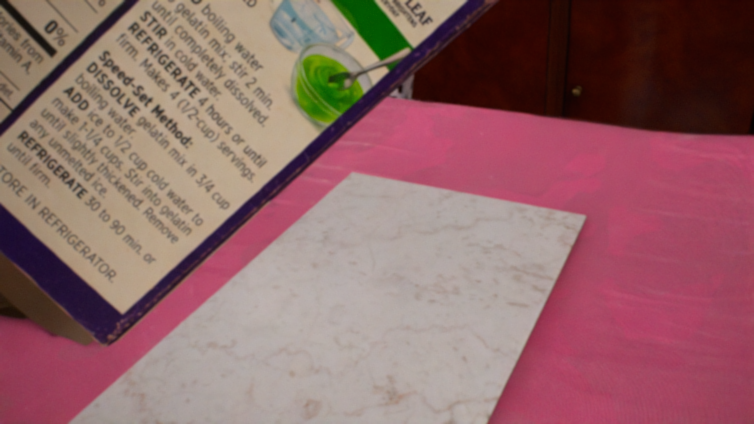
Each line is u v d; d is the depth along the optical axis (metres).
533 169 0.589
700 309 0.407
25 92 0.092
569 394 0.365
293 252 0.504
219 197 0.098
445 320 0.423
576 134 0.622
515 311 0.425
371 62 0.095
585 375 0.376
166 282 0.101
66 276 0.099
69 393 0.397
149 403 0.380
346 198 0.570
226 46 0.093
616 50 1.465
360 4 0.093
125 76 0.093
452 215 0.532
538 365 0.387
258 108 0.095
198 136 0.096
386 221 0.532
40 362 0.423
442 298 0.442
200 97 0.094
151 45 0.092
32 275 0.099
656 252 0.470
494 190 0.568
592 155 0.594
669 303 0.419
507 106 1.625
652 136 0.602
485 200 0.549
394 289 0.455
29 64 0.091
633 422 0.341
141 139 0.095
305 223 0.540
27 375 0.413
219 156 0.097
